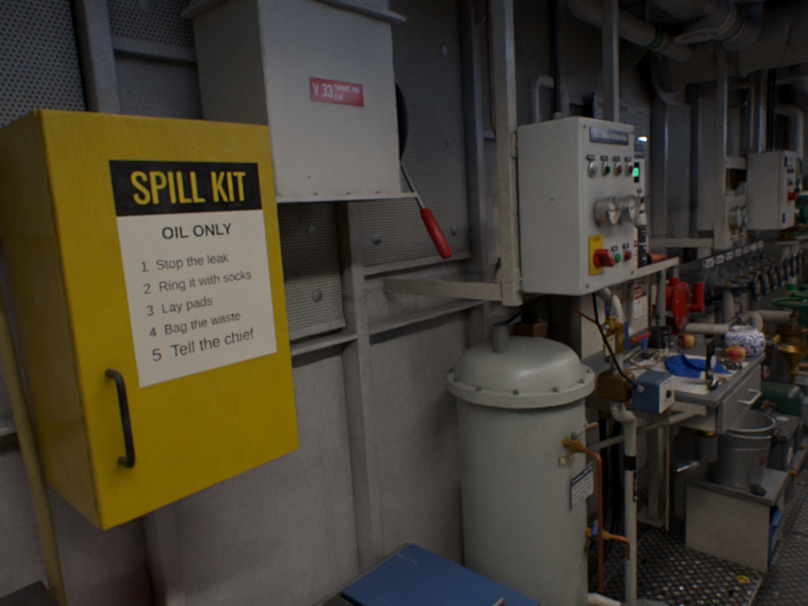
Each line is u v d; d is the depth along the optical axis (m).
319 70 1.048
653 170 3.010
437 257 1.726
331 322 1.438
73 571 1.061
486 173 1.940
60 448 0.829
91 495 0.762
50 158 0.682
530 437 1.405
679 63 2.719
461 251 1.815
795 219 4.127
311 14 1.028
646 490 2.910
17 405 0.877
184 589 1.151
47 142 0.679
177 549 1.134
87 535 1.076
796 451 2.733
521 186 1.276
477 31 1.744
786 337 3.513
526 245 1.290
